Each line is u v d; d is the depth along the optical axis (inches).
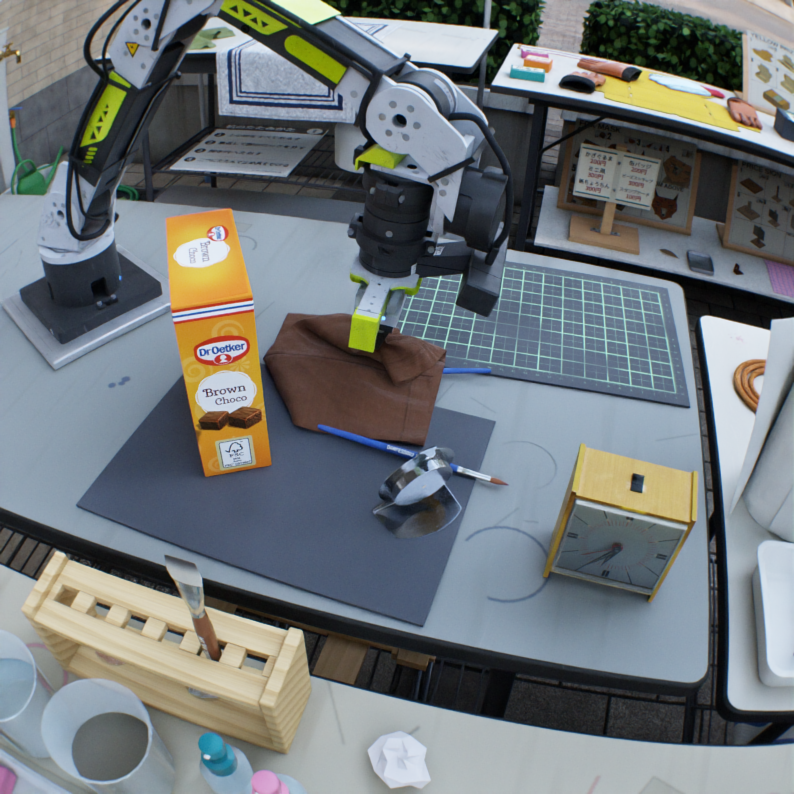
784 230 80.64
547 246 80.36
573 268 35.70
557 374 28.90
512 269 35.06
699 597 20.86
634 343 30.77
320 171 111.17
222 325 20.19
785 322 20.70
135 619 21.52
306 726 19.14
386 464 24.81
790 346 21.31
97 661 19.75
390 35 76.86
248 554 21.70
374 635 20.34
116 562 21.95
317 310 31.99
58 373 28.22
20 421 25.93
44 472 23.99
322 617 20.42
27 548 55.57
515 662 19.45
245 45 72.29
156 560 21.48
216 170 85.71
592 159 75.78
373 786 17.77
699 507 23.75
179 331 19.87
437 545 22.24
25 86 104.71
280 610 20.82
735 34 81.47
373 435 25.57
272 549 21.89
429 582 21.17
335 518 22.93
